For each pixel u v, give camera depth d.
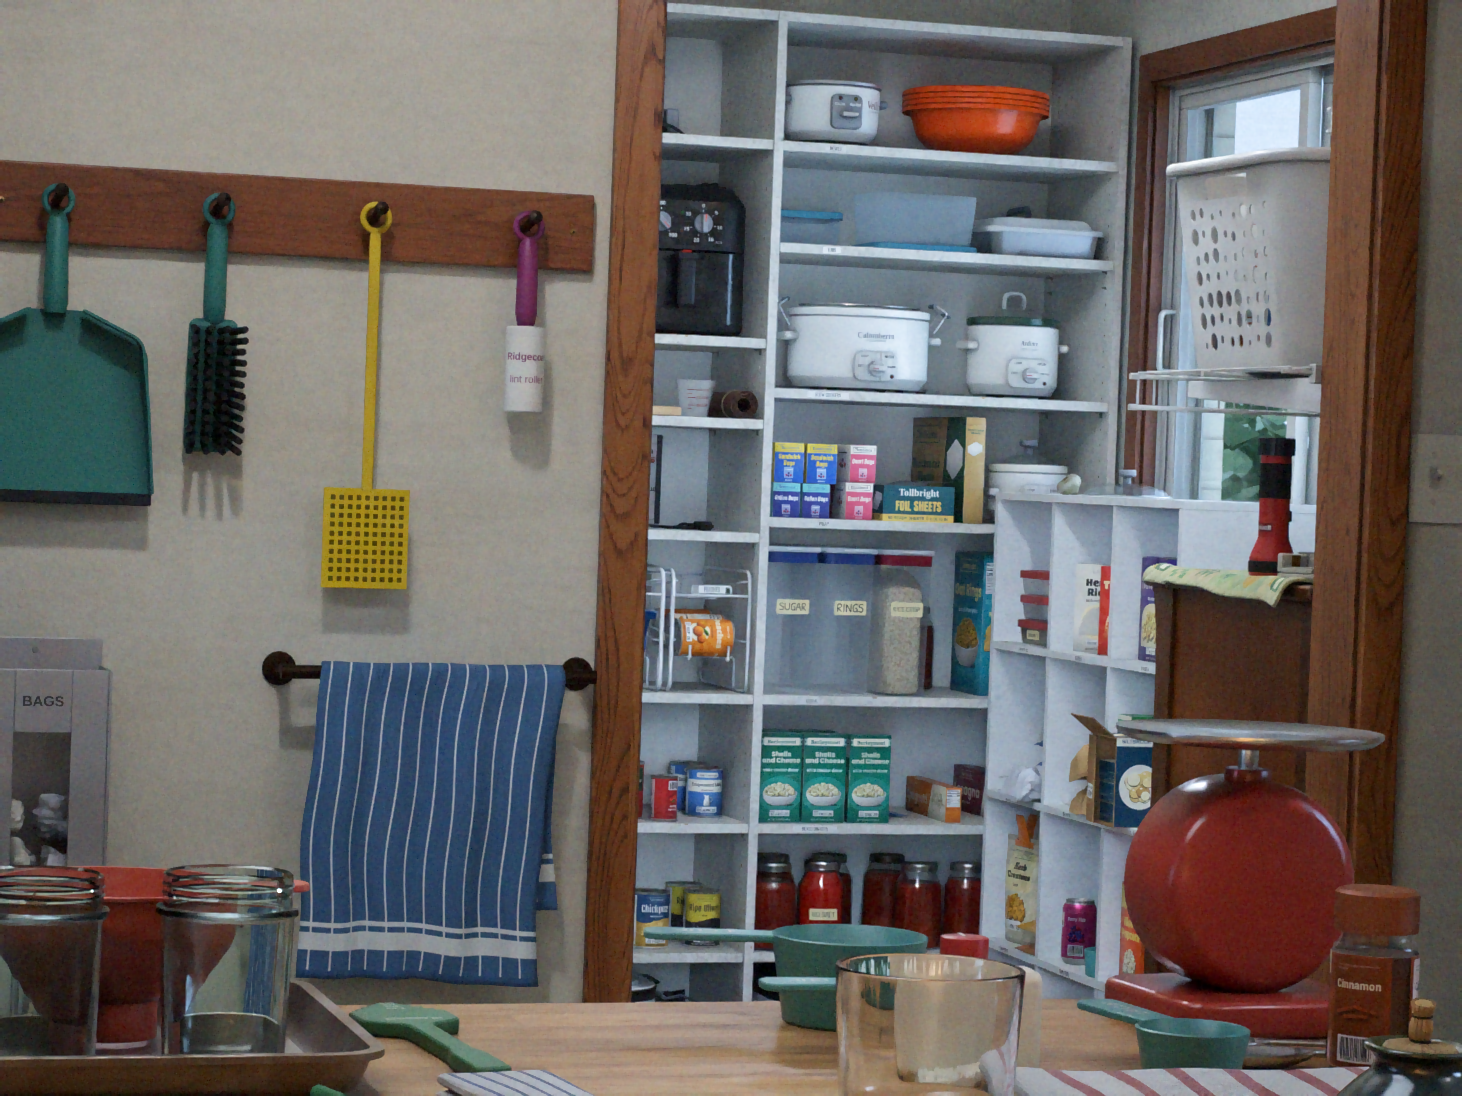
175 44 4.040
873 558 7.107
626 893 4.210
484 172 4.149
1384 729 4.493
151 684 4.055
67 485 3.975
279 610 4.095
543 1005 2.050
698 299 6.997
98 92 4.016
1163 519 6.538
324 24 4.088
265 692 4.094
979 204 7.522
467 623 4.160
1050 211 7.551
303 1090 1.721
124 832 4.052
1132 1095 1.647
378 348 4.119
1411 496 4.505
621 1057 1.880
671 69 7.316
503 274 4.159
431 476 4.142
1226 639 4.905
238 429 4.003
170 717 4.063
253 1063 1.702
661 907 7.035
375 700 4.060
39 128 3.998
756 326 7.069
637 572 4.202
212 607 4.073
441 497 4.146
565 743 4.199
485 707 4.090
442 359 4.141
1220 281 4.900
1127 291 7.246
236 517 4.077
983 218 7.526
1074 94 7.441
